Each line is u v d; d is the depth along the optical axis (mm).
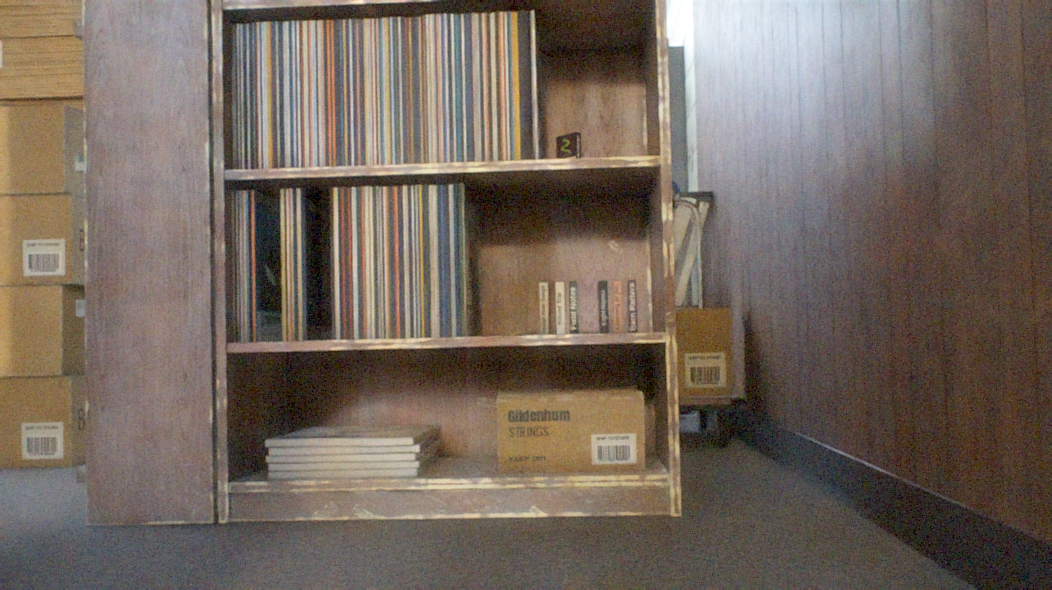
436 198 2072
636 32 2287
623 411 2066
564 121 2410
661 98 2007
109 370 2045
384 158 2079
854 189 1961
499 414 2061
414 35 2085
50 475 2887
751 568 1516
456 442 2396
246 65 2104
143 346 2043
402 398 2406
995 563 1317
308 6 2059
